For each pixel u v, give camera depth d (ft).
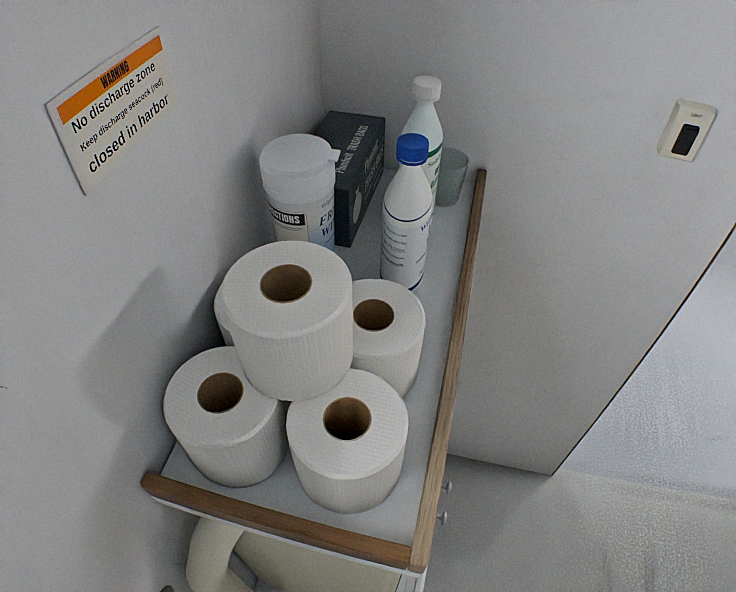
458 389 4.317
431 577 4.440
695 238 2.616
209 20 1.373
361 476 1.285
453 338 1.874
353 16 2.222
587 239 2.823
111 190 1.130
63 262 1.018
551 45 2.098
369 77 2.433
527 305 3.347
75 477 1.163
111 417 1.286
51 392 1.042
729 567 4.382
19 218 0.875
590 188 2.576
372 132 2.423
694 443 5.343
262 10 1.685
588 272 3.001
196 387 1.452
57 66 0.881
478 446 5.018
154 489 1.457
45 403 1.027
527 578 4.421
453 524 4.784
